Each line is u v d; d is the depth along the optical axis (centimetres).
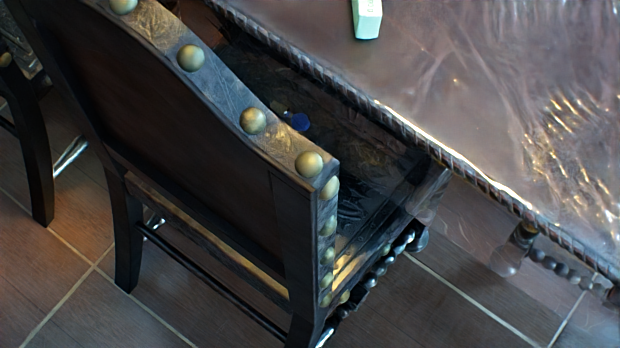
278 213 90.6
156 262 183.2
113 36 77.6
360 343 178.3
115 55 82.4
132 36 74.3
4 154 191.6
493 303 183.2
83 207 187.4
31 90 148.7
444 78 114.8
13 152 191.9
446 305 182.6
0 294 178.4
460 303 182.9
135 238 163.5
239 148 80.3
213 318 178.9
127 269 172.2
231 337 177.5
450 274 185.4
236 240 120.9
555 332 181.2
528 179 109.3
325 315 136.5
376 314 181.0
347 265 135.7
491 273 185.9
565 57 117.3
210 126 80.7
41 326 176.3
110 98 107.2
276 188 83.1
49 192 176.4
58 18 85.2
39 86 150.1
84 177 190.3
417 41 116.9
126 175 140.6
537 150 111.1
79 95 113.2
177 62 74.9
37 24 95.5
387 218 139.2
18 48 148.6
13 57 137.8
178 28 75.0
